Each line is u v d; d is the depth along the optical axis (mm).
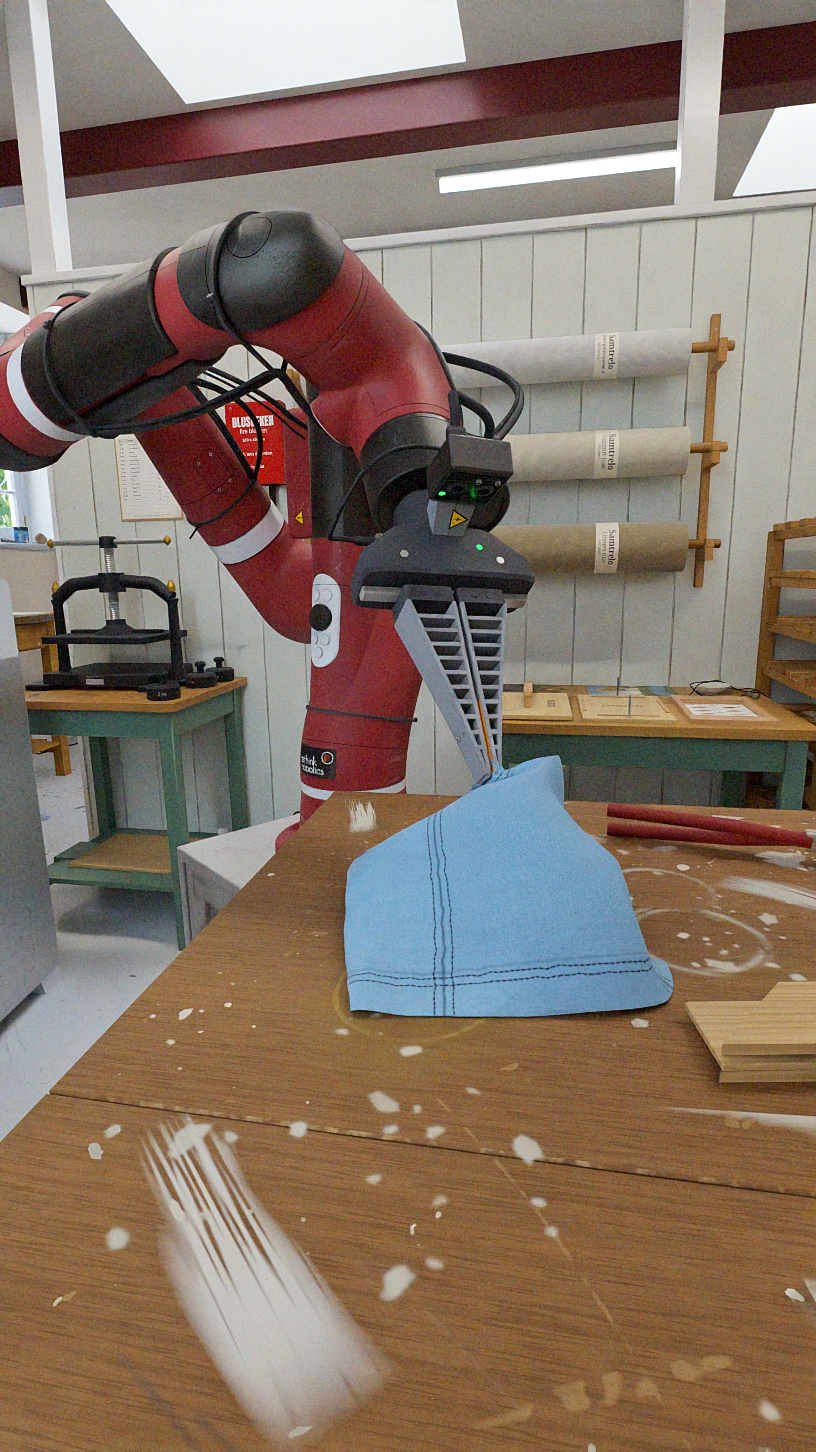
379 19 2608
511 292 2018
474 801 399
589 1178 251
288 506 949
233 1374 191
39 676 4669
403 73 2644
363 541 492
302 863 530
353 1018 345
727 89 2500
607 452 1910
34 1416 182
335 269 464
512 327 2037
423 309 2071
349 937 393
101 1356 196
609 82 2558
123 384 562
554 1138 270
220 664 2327
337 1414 182
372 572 460
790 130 3463
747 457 1993
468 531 497
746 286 1907
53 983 1945
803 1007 316
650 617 2131
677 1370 190
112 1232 233
